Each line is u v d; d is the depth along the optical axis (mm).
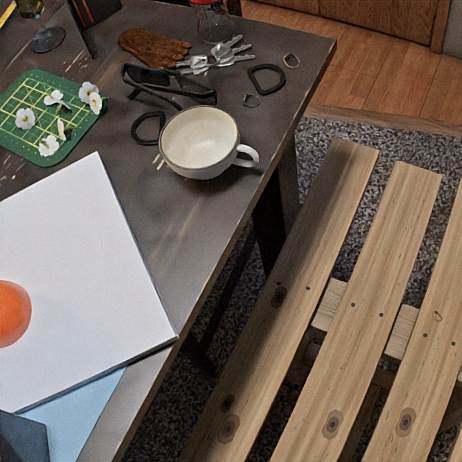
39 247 573
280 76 663
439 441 1222
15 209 604
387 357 790
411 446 688
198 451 728
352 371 755
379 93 1778
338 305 827
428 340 759
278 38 698
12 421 423
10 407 488
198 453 727
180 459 725
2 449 390
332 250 853
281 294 829
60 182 612
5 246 581
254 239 1399
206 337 1280
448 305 780
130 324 514
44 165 644
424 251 1481
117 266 546
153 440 1329
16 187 638
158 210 591
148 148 636
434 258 1466
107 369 496
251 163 581
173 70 639
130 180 617
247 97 653
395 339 787
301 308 814
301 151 1705
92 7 744
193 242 566
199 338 1452
